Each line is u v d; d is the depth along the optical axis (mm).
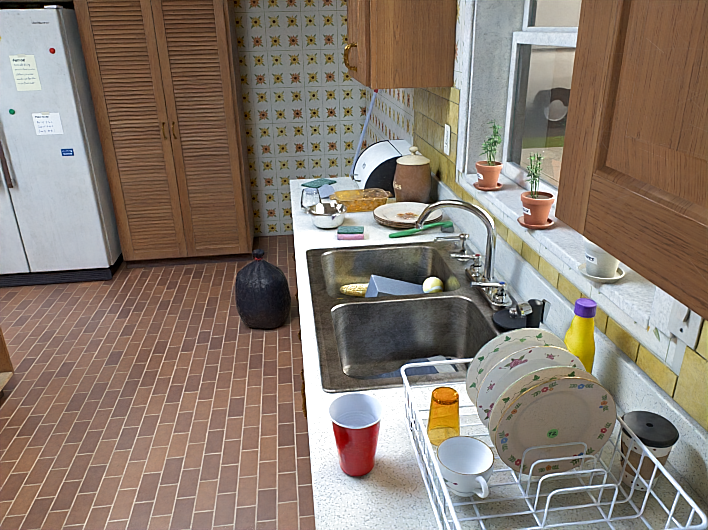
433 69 2107
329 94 4392
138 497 2137
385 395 1176
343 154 4587
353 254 1935
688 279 451
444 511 796
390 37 2045
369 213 2309
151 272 4112
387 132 3588
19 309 3609
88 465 2300
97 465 2299
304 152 4544
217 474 2238
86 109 3661
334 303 1564
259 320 3224
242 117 4184
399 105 3161
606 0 537
